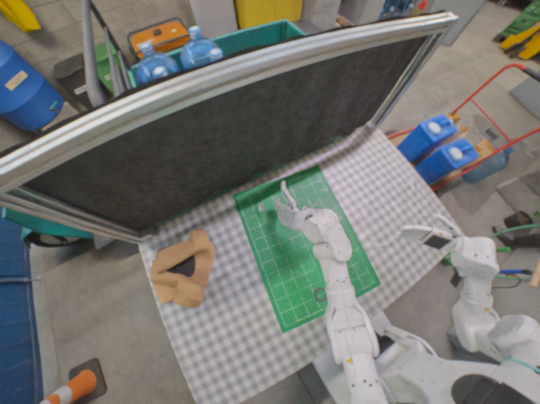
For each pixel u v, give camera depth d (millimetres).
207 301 706
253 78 380
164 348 1252
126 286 1415
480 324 516
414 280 722
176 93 328
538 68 2674
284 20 1330
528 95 2197
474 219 1603
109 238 1296
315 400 1119
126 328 1296
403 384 458
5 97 1318
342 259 531
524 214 1477
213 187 837
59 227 1096
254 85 470
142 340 1268
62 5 1457
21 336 1114
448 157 1176
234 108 496
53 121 1746
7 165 280
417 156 1424
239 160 714
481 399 284
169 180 612
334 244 533
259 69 378
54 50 1680
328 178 907
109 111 313
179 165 588
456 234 472
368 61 587
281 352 637
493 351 431
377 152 966
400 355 571
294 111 624
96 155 408
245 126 588
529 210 1509
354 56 521
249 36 1327
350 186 890
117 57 1811
